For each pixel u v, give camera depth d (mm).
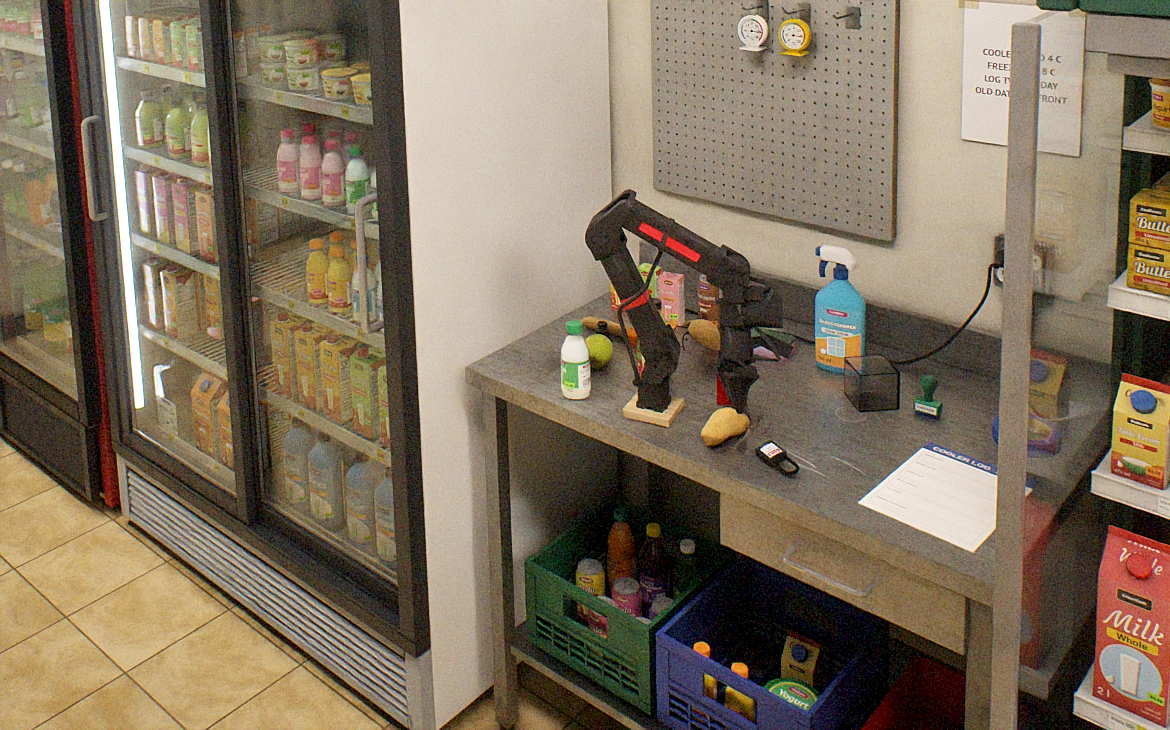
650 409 2196
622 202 2135
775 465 1999
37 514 3483
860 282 2493
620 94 2883
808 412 2192
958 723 2253
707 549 2543
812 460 2029
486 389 2397
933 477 1958
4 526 3429
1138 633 1579
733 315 2119
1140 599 1572
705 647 2264
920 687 2301
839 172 2464
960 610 1739
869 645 2204
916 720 2266
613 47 2879
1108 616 1604
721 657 2437
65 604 3065
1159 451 1567
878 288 2465
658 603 2443
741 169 2635
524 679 2728
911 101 2358
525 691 2690
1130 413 1588
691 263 2128
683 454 2065
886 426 2131
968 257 2319
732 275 2100
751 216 2663
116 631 2952
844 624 2326
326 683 2741
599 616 2415
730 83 2624
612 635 2345
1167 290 1568
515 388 2338
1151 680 1575
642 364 2340
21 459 3800
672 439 2117
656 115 2782
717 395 2231
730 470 2008
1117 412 1599
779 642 2501
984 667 1743
